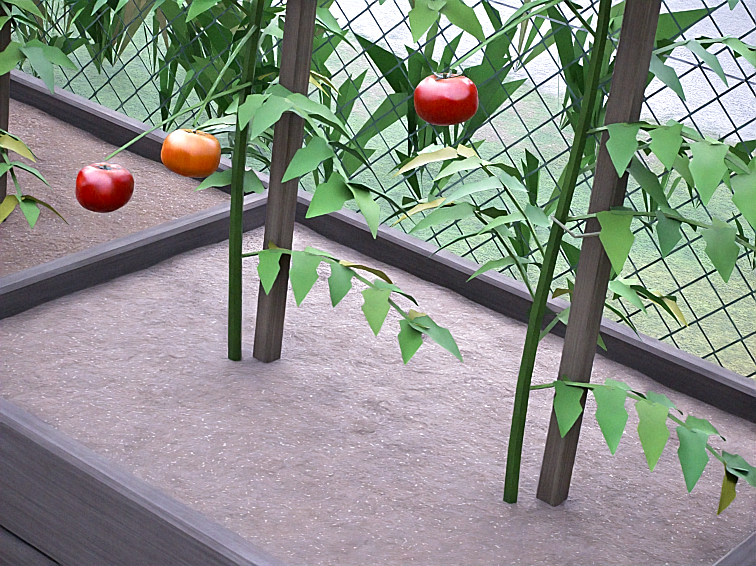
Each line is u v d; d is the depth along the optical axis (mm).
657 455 1746
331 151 1852
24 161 2661
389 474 1929
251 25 1967
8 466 1897
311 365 2145
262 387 2080
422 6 1762
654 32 1687
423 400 2097
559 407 1797
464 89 1589
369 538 1804
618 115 1713
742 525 1909
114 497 1786
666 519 1899
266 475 1896
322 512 1844
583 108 1713
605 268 1787
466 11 1759
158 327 2197
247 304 2283
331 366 2146
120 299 2256
